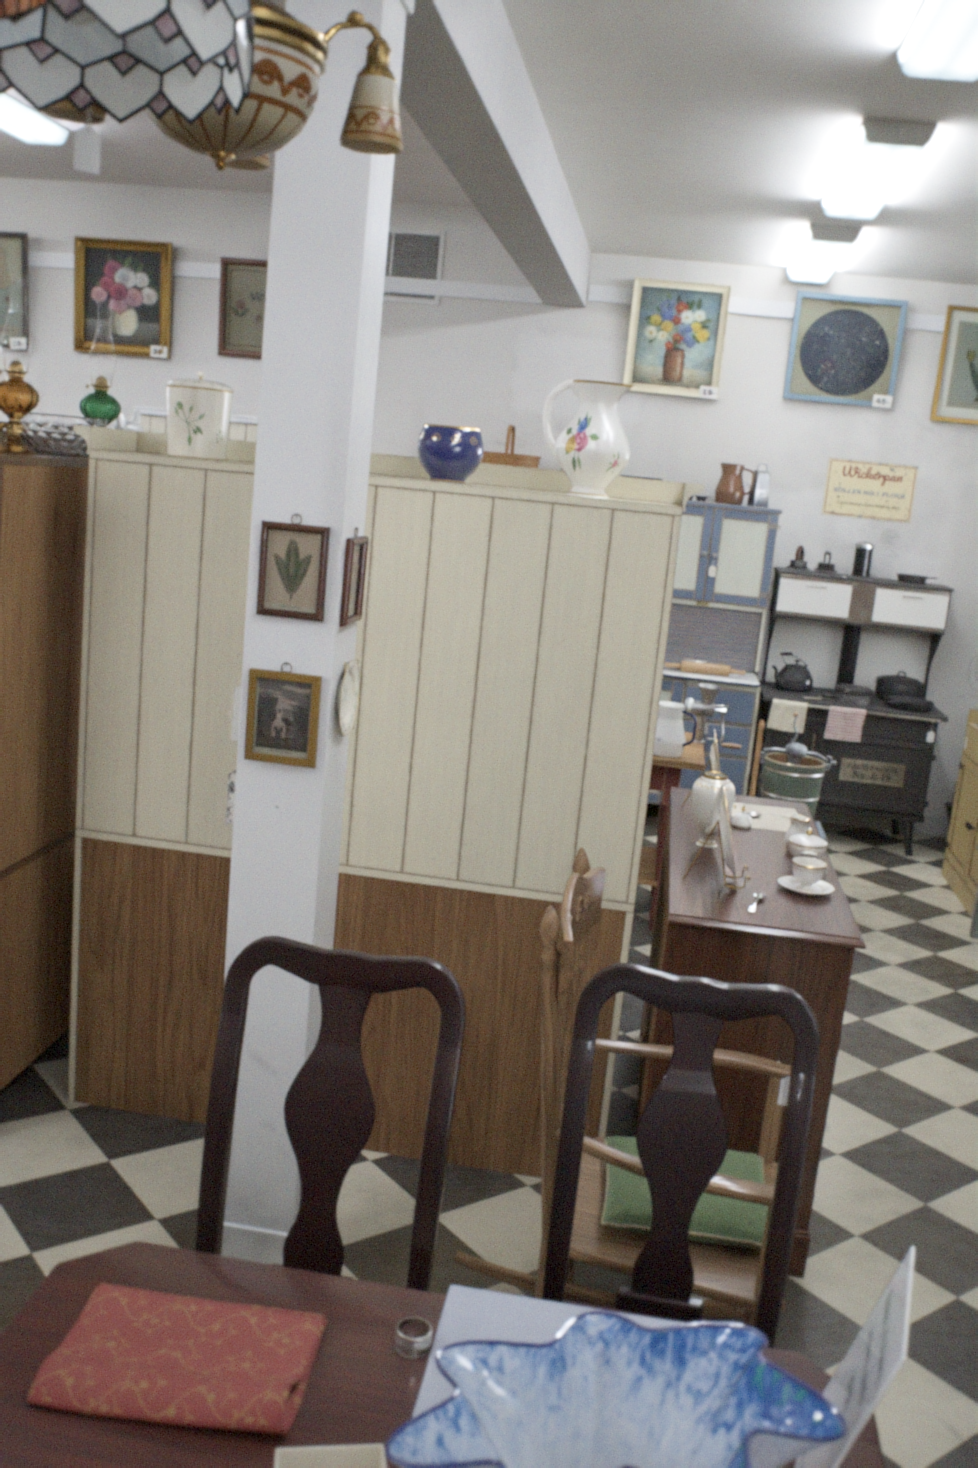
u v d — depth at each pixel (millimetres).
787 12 3368
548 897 3351
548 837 3324
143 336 7744
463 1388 1319
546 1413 1331
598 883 2774
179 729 3407
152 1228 3098
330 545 2607
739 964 3035
